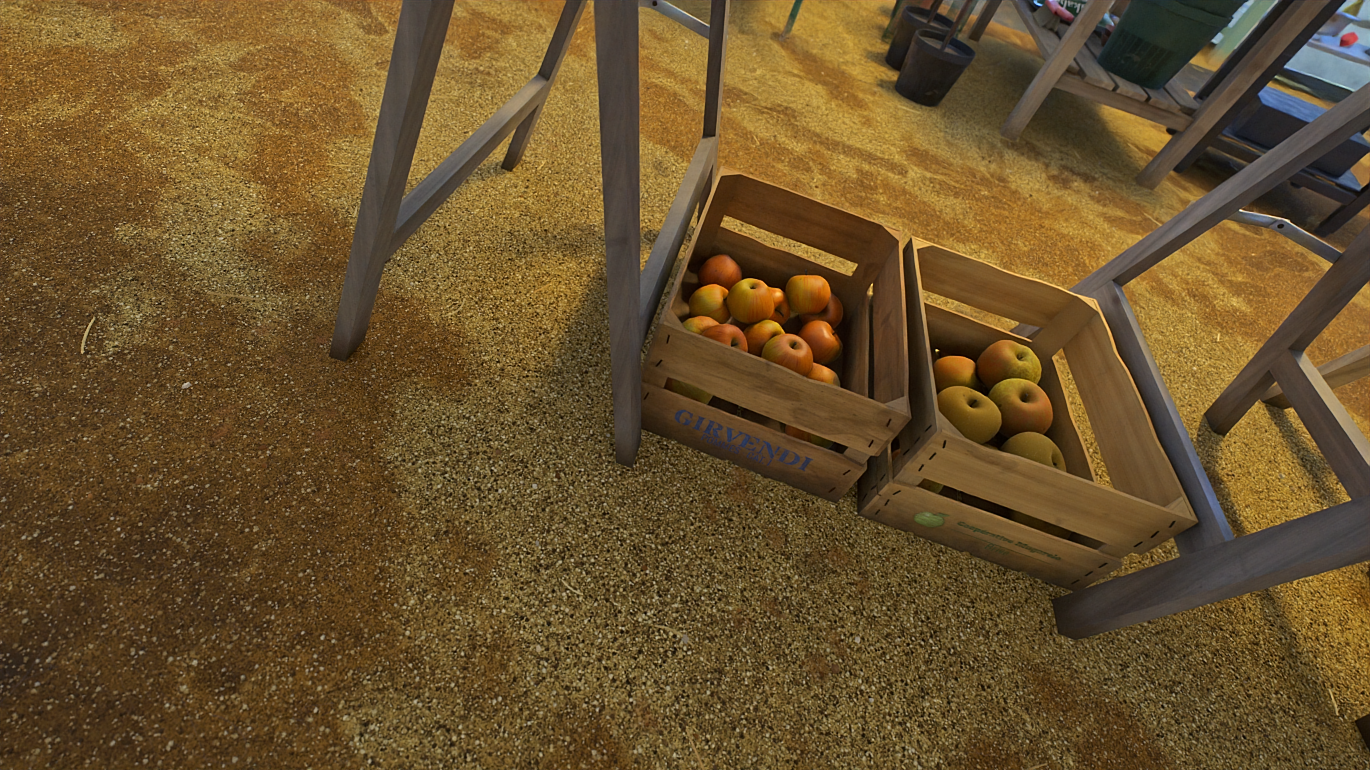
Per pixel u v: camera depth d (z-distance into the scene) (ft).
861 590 2.476
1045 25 6.835
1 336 2.376
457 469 2.433
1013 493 2.405
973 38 8.678
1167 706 2.436
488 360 2.838
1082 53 6.375
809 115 5.591
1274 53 5.349
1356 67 12.799
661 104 5.054
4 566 1.874
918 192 5.032
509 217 3.590
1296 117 6.300
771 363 2.333
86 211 2.895
